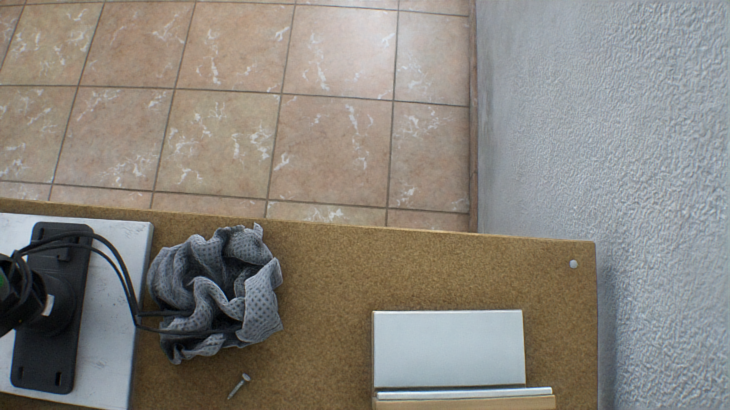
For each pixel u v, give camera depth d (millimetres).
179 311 556
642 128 568
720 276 408
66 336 540
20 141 1582
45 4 1745
